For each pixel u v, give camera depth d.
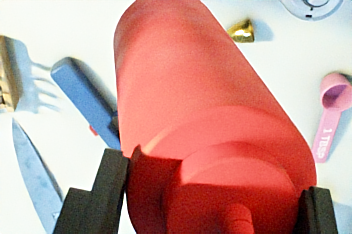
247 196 0.156
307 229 0.149
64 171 0.728
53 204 0.742
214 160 0.152
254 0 0.629
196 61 0.192
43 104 0.681
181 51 0.204
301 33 0.650
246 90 0.171
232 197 0.156
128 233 0.781
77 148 0.712
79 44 0.646
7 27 0.632
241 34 0.624
